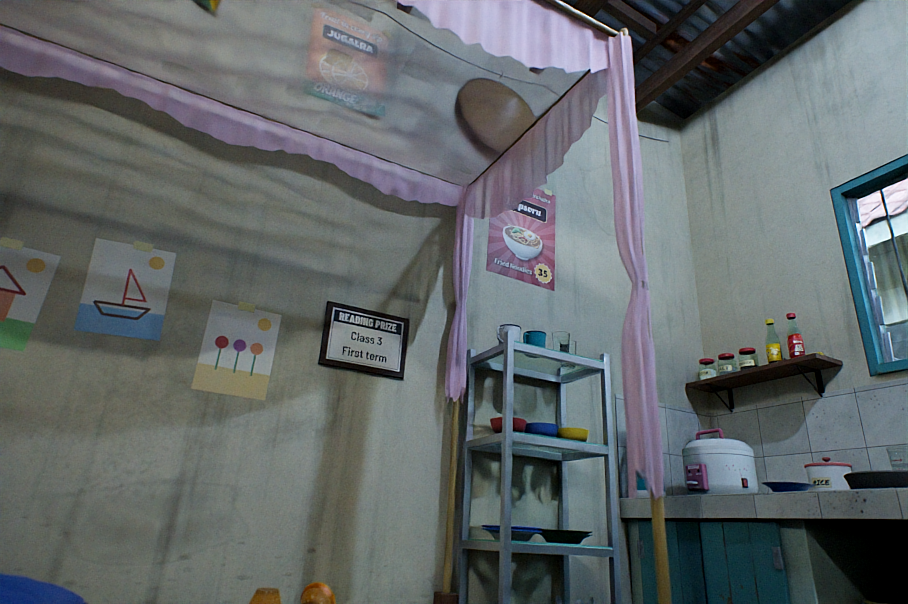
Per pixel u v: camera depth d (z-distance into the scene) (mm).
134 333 1669
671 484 2461
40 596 971
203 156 1929
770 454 2412
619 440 2400
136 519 1540
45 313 1584
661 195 3050
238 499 1667
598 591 2140
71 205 1696
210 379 1728
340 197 2128
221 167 1947
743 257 2743
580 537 1910
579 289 2562
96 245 1693
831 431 2221
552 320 2433
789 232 2563
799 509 1692
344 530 1779
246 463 1706
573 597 2083
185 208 1848
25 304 1568
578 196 2743
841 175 2414
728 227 2858
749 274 2694
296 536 1710
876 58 2397
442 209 2335
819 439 2253
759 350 2564
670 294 2843
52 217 1663
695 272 2978
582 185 2780
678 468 2508
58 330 1586
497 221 2452
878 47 2400
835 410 2225
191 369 1713
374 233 2150
